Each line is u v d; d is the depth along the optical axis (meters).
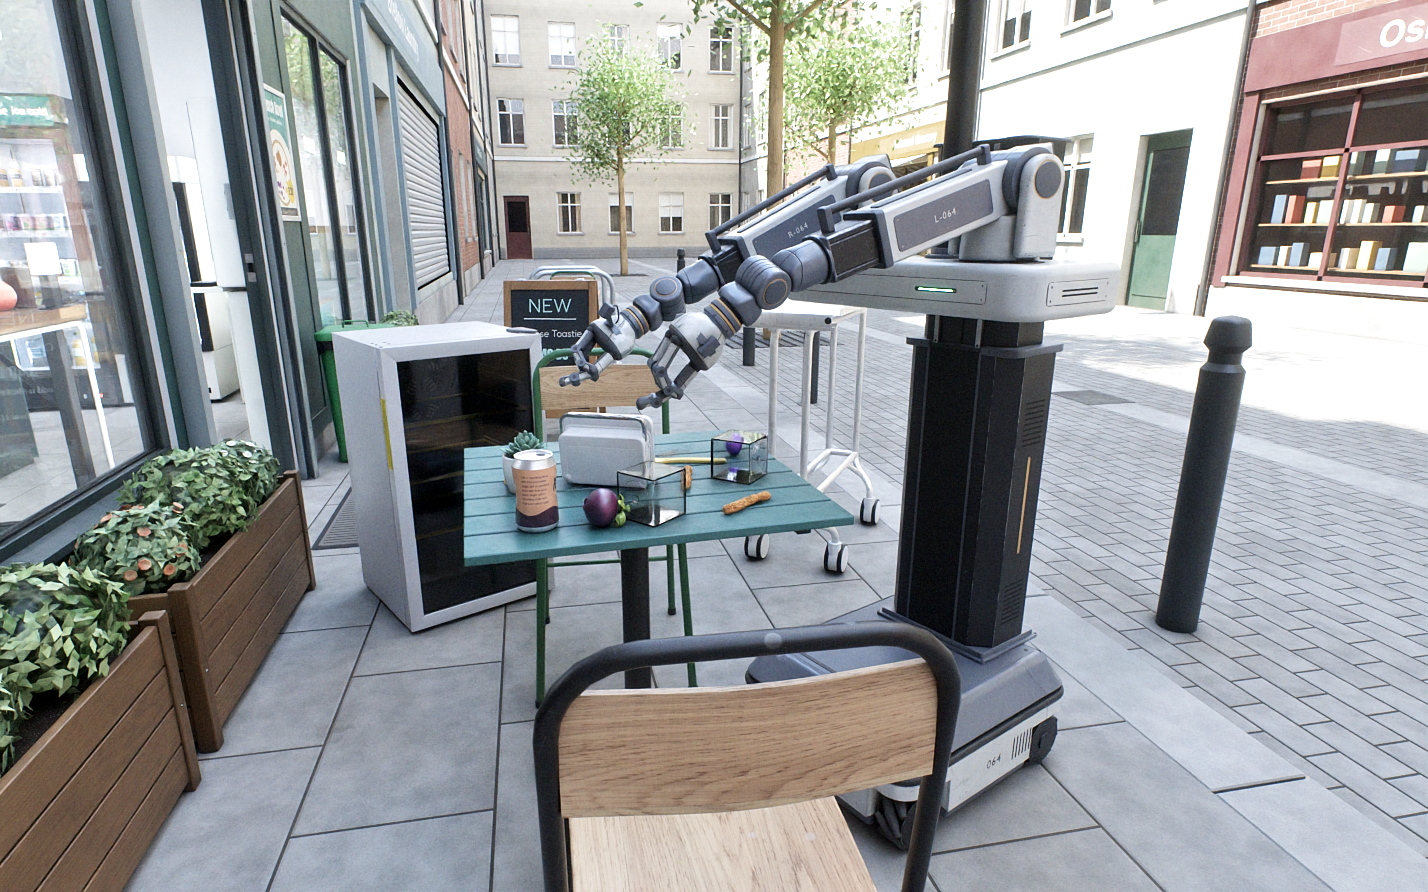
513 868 1.497
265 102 3.414
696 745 0.670
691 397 5.672
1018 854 1.526
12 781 1.145
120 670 1.449
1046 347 1.579
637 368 2.244
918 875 0.795
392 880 1.470
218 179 3.565
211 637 1.846
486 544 1.149
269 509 2.291
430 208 10.152
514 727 1.921
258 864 1.508
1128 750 1.828
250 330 3.815
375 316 6.002
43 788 1.212
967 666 1.687
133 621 1.609
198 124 3.493
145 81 2.325
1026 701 1.664
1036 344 1.602
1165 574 2.370
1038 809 1.644
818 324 2.385
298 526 2.552
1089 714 1.964
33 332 2.102
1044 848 1.541
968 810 1.642
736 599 2.580
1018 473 1.626
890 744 0.714
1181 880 1.464
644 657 0.632
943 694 0.706
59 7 2.138
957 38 1.431
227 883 1.465
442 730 1.910
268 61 3.709
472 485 1.414
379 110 7.134
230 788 1.714
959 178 1.253
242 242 3.458
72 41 2.164
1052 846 1.545
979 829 1.590
